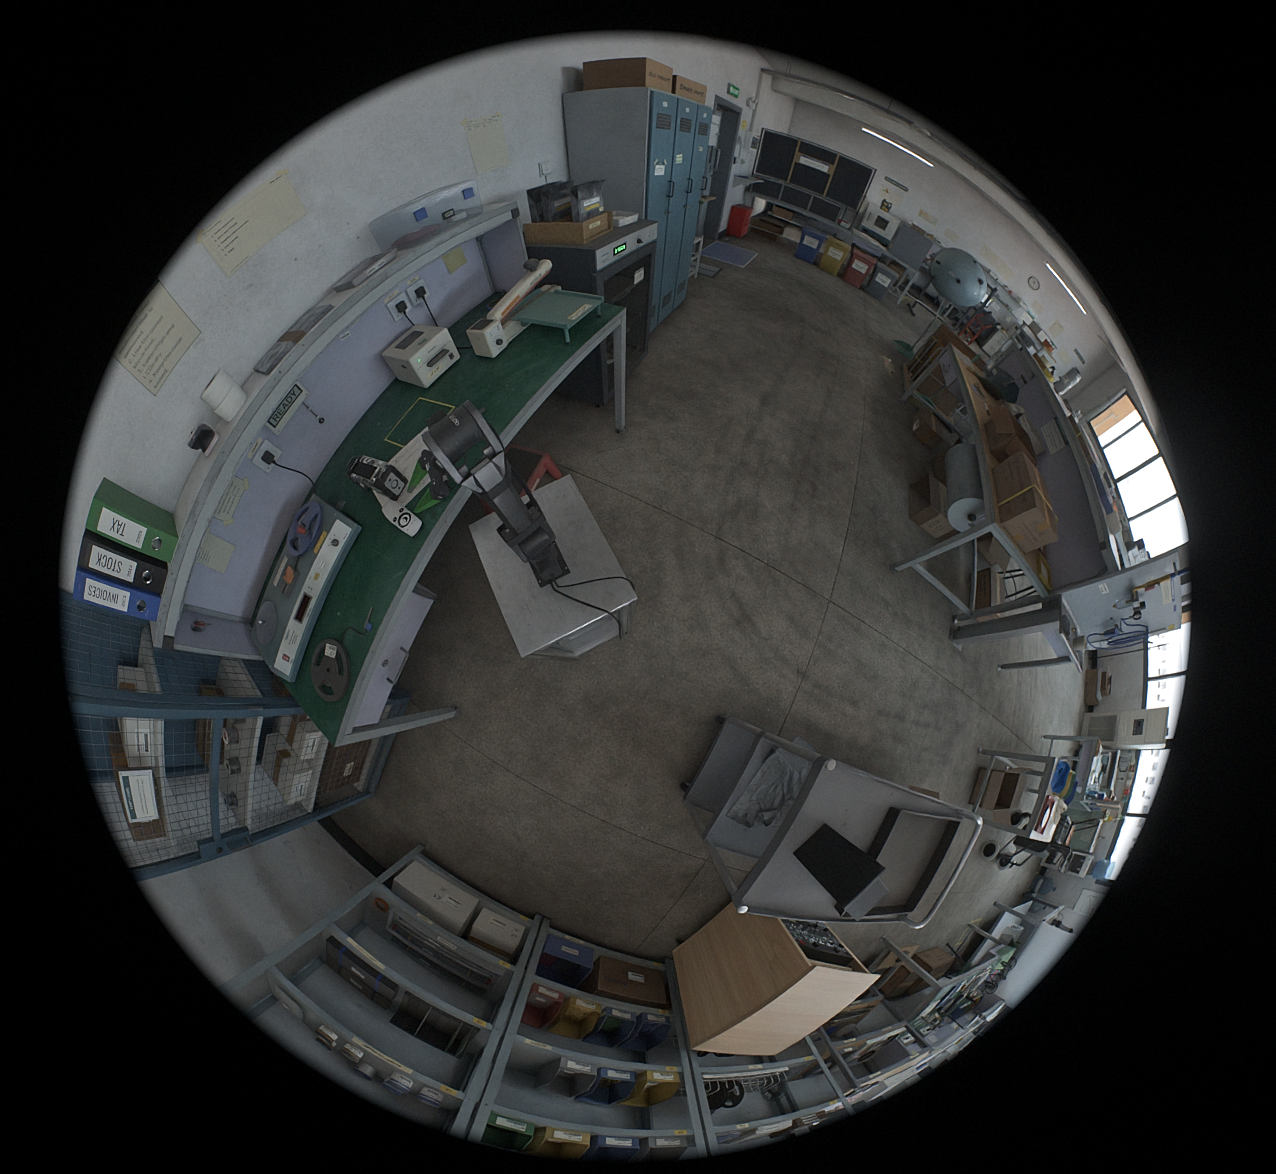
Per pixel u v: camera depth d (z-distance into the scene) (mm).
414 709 1402
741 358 1911
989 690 1400
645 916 1178
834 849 461
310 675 659
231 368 299
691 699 1435
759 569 1567
